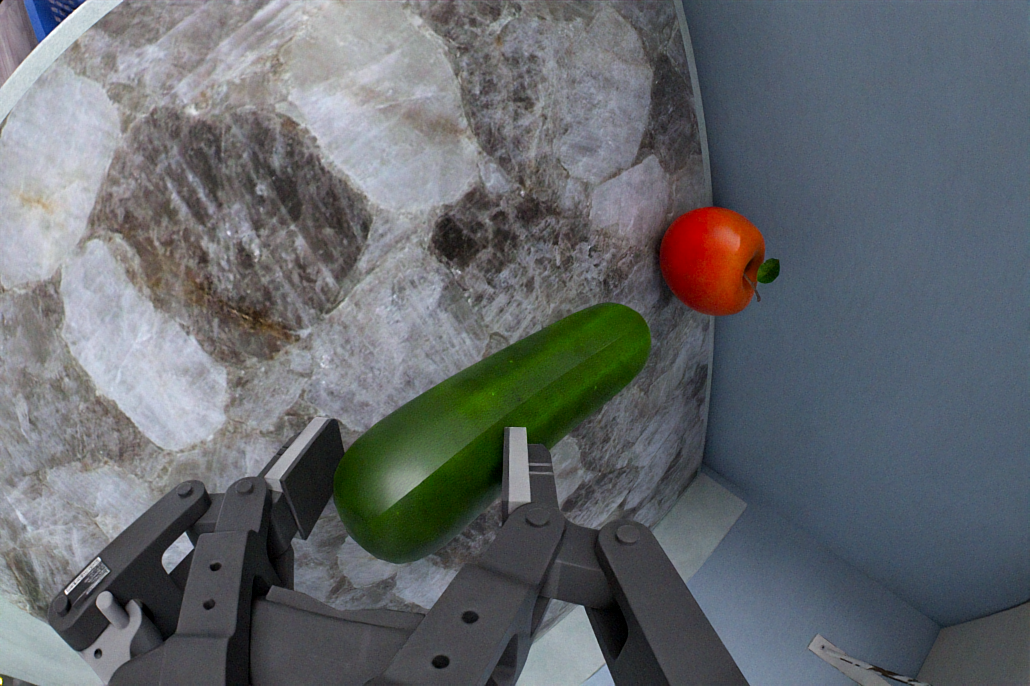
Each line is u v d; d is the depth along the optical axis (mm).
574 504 282
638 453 317
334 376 122
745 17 128
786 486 398
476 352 158
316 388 119
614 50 127
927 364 165
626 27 124
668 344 264
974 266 105
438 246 126
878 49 85
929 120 87
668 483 427
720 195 242
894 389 201
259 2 52
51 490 53
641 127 158
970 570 163
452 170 116
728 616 388
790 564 398
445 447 110
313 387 118
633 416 277
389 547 96
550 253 159
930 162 100
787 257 228
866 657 258
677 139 177
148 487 84
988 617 131
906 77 83
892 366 194
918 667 200
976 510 151
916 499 217
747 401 372
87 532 66
